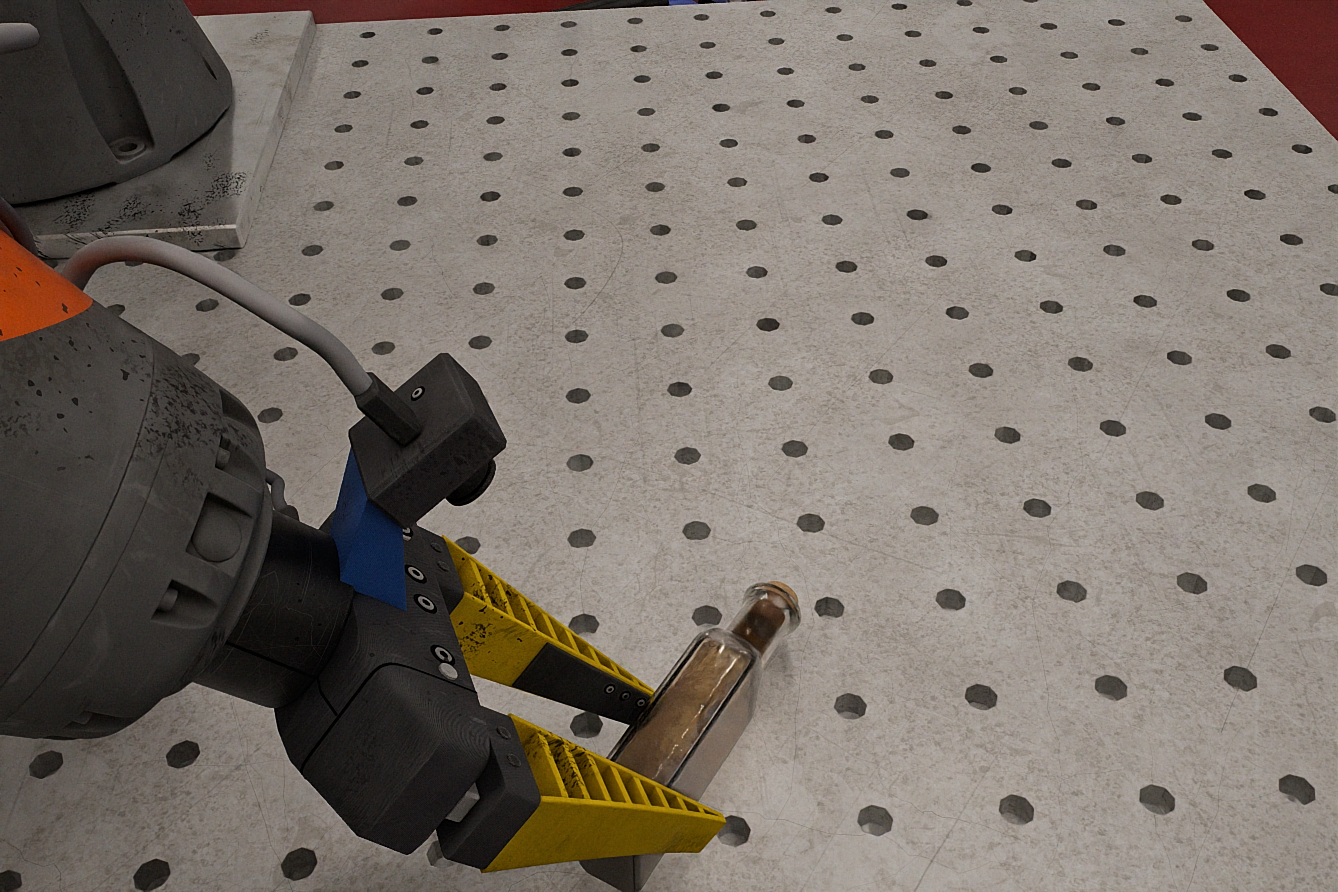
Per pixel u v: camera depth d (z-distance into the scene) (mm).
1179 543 550
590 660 438
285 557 328
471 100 882
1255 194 768
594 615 528
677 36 951
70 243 735
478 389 346
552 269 722
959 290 696
